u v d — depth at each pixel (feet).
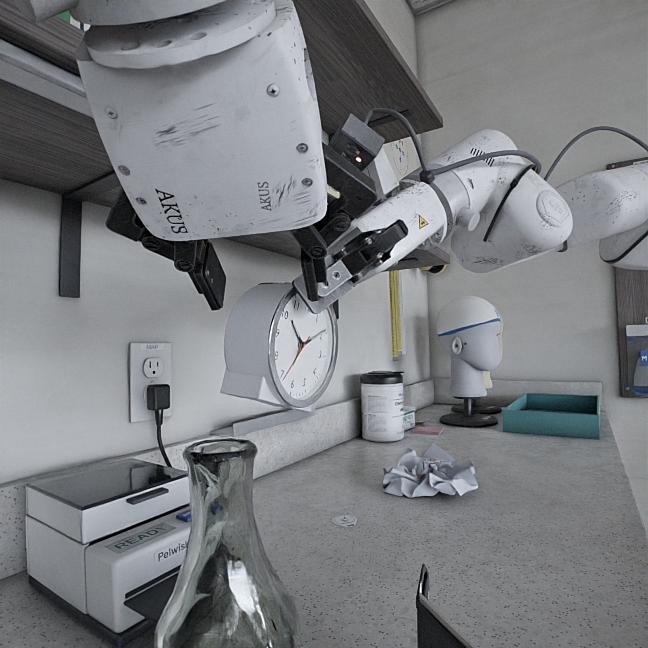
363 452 3.085
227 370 1.037
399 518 1.888
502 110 5.167
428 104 3.111
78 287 1.703
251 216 0.690
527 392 4.867
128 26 0.492
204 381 2.287
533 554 1.509
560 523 1.760
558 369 4.754
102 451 1.776
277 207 0.677
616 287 4.420
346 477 2.506
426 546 1.612
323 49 2.486
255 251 2.696
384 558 1.529
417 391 4.951
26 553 1.438
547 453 2.887
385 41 2.432
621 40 4.462
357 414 3.643
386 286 4.467
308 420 3.004
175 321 2.141
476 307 3.942
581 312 4.645
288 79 0.518
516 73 5.082
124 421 1.872
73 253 1.690
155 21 0.491
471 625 1.131
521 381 4.908
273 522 1.874
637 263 1.827
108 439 1.802
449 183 1.265
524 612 1.175
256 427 2.345
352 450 3.151
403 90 2.923
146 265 2.008
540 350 4.865
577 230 1.674
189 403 2.192
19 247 1.533
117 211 0.731
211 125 0.547
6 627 1.118
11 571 1.392
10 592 1.294
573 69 4.731
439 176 1.270
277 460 2.686
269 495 2.223
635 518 1.761
